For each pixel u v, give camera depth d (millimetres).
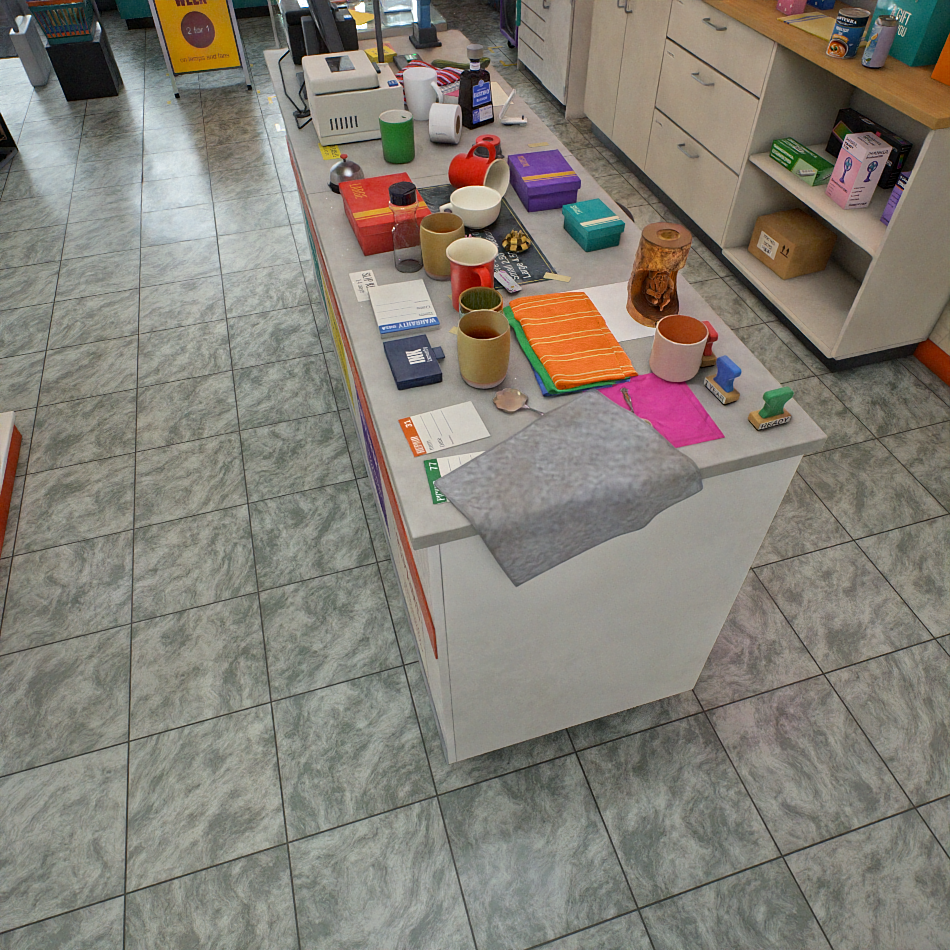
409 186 1286
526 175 1527
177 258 3161
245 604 1959
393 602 1959
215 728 1726
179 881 1504
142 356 2696
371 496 2217
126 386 2580
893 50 2200
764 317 2822
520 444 1062
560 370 1148
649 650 1462
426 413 1113
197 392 2554
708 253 3144
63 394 2554
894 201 2281
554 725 1602
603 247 1433
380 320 1263
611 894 1480
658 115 3222
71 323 2842
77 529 2141
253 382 2588
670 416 1103
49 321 2853
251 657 1851
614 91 3558
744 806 1593
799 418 1100
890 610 1926
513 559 1042
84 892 1492
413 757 1674
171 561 2059
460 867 1517
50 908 1473
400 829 1568
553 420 1091
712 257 3121
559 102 4272
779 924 1441
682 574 1269
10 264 3141
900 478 2244
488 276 1191
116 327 2821
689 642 1493
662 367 1138
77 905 1476
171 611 1947
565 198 1535
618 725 1720
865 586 1978
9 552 2086
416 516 977
